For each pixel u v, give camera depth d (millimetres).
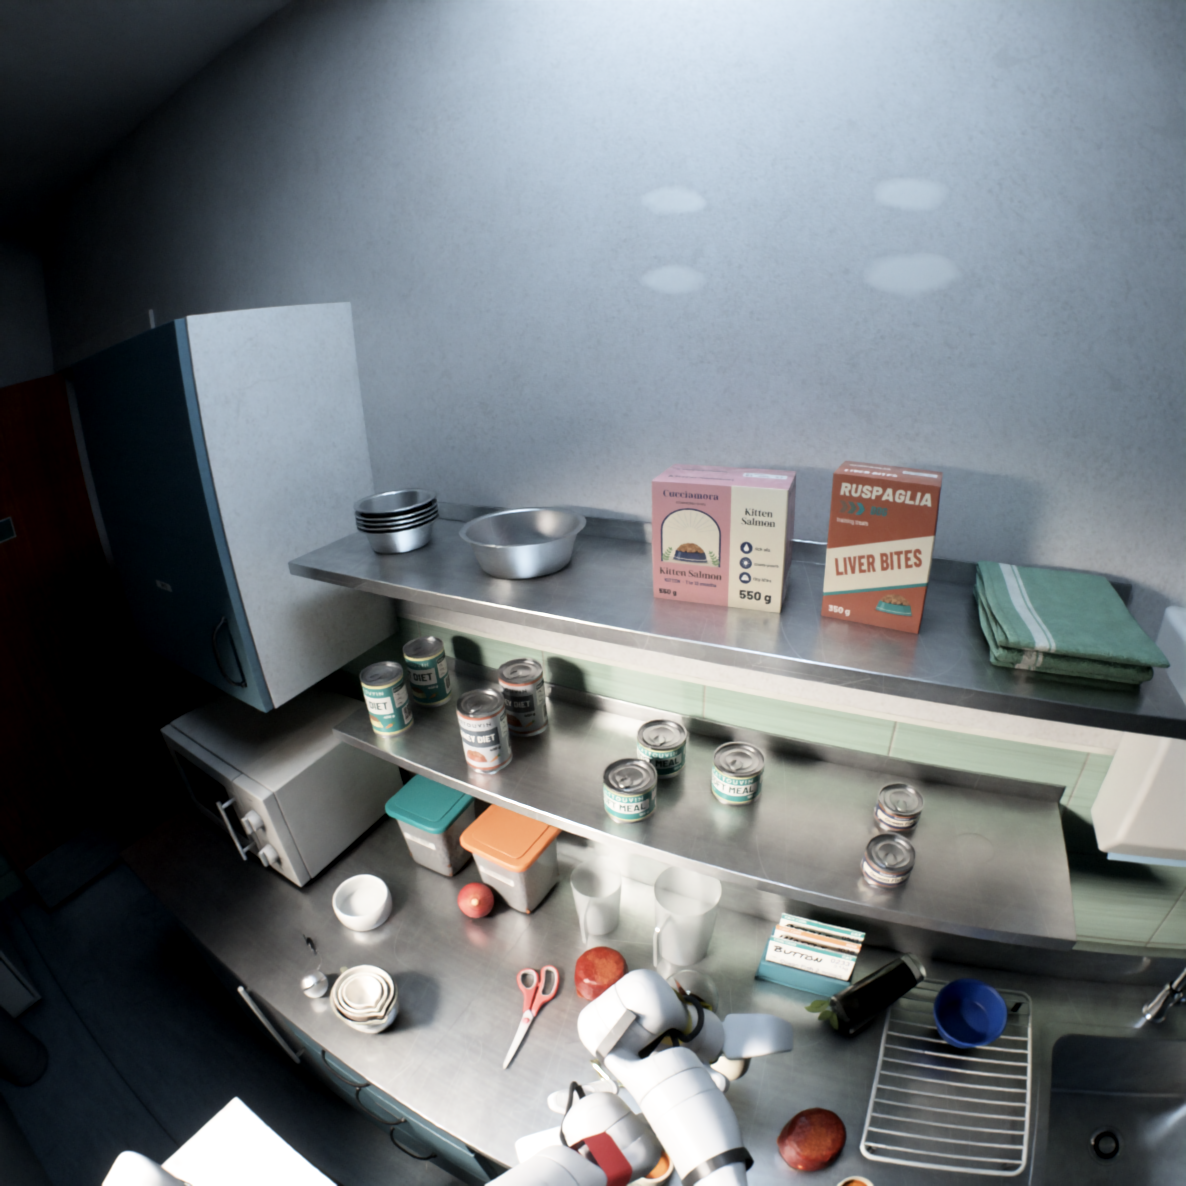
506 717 930
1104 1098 650
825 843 738
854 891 658
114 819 2145
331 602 1081
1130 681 461
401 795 1196
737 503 640
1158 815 544
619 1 617
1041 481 621
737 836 768
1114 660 457
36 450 1746
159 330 751
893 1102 649
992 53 457
